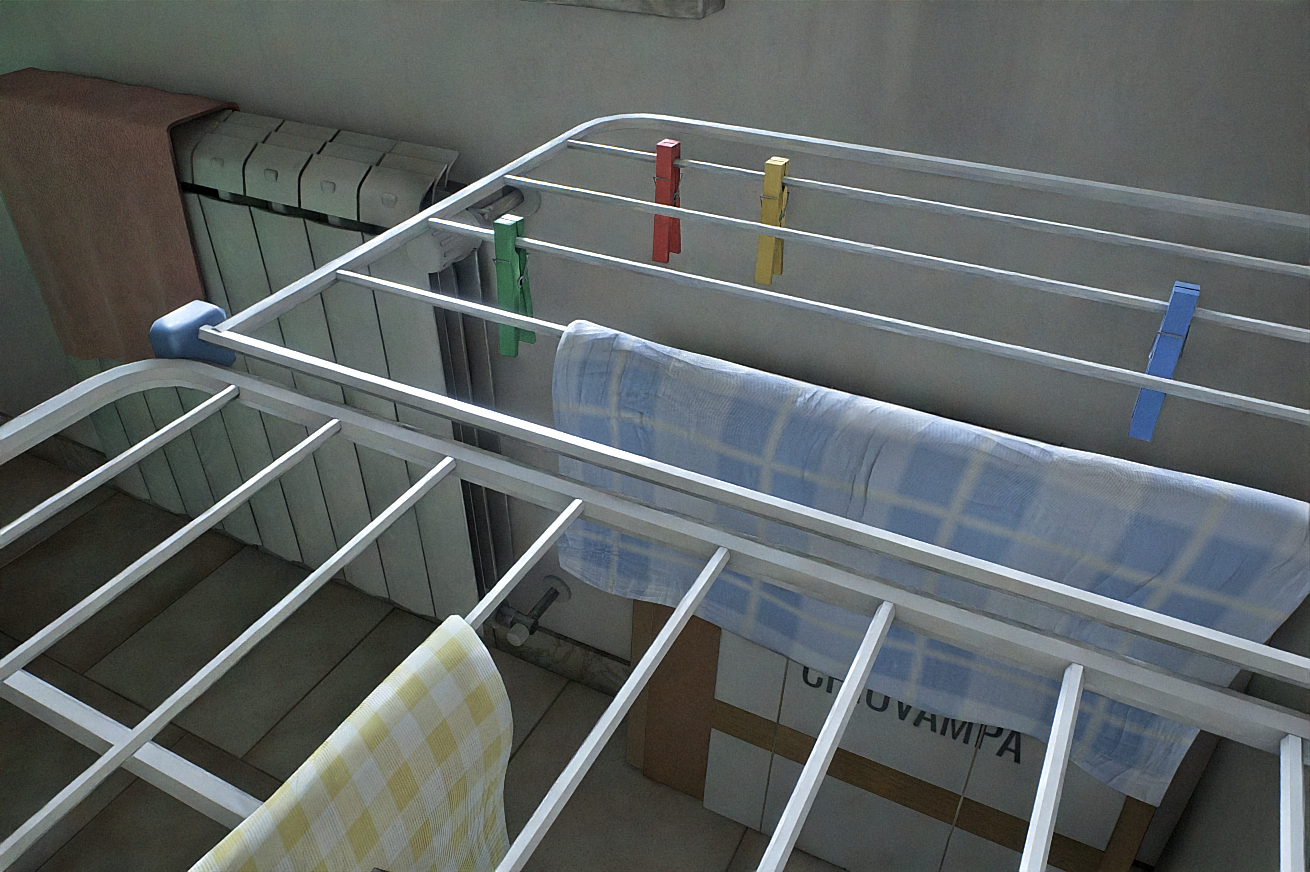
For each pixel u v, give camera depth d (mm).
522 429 356
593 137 960
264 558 1674
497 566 1350
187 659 1489
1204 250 480
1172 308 429
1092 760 395
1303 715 261
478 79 988
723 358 1027
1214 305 775
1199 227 751
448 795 266
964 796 1064
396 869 252
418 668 273
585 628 1386
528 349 1152
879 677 421
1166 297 789
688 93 890
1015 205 807
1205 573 330
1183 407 829
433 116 1038
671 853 1223
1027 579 290
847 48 804
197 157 1077
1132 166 750
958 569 297
